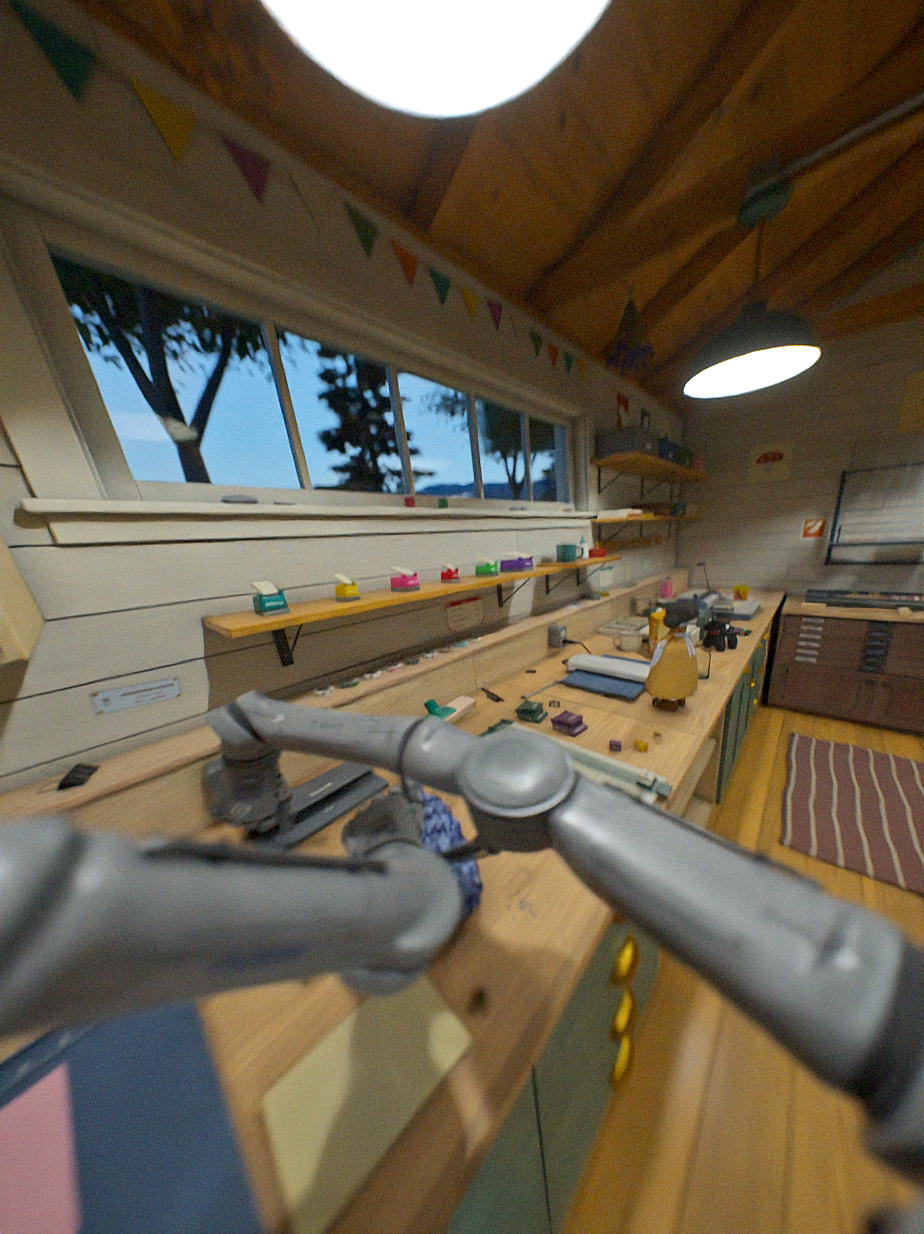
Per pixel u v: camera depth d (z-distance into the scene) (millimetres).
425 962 236
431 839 507
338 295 767
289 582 785
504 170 942
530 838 267
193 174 594
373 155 822
